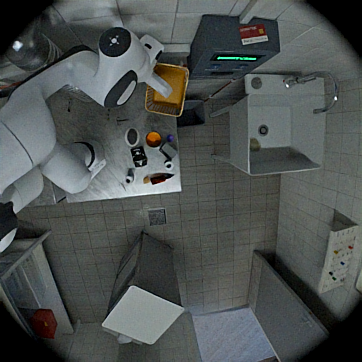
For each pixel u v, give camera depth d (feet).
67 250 6.548
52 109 2.765
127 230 6.669
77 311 7.144
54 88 1.278
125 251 6.826
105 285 7.023
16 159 0.860
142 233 6.327
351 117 3.869
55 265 6.609
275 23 1.657
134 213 6.573
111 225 6.559
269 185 7.000
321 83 3.574
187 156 6.394
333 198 4.667
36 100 0.980
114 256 6.814
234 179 6.774
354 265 3.999
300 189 5.961
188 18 1.652
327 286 4.181
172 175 3.174
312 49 2.313
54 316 6.236
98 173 3.058
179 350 6.114
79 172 1.860
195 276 7.419
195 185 6.640
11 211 0.987
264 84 3.445
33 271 5.419
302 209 5.934
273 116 4.633
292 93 3.545
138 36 1.913
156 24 1.716
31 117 0.908
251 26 1.638
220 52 1.729
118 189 3.152
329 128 4.567
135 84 1.503
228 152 6.544
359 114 3.641
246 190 6.921
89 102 2.820
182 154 6.359
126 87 1.391
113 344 6.384
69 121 2.838
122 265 6.007
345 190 4.272
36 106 0.953
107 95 1.364
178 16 1.609
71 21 1.457
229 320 8.195
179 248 7.068
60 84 1.320
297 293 6.295
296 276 6.361
